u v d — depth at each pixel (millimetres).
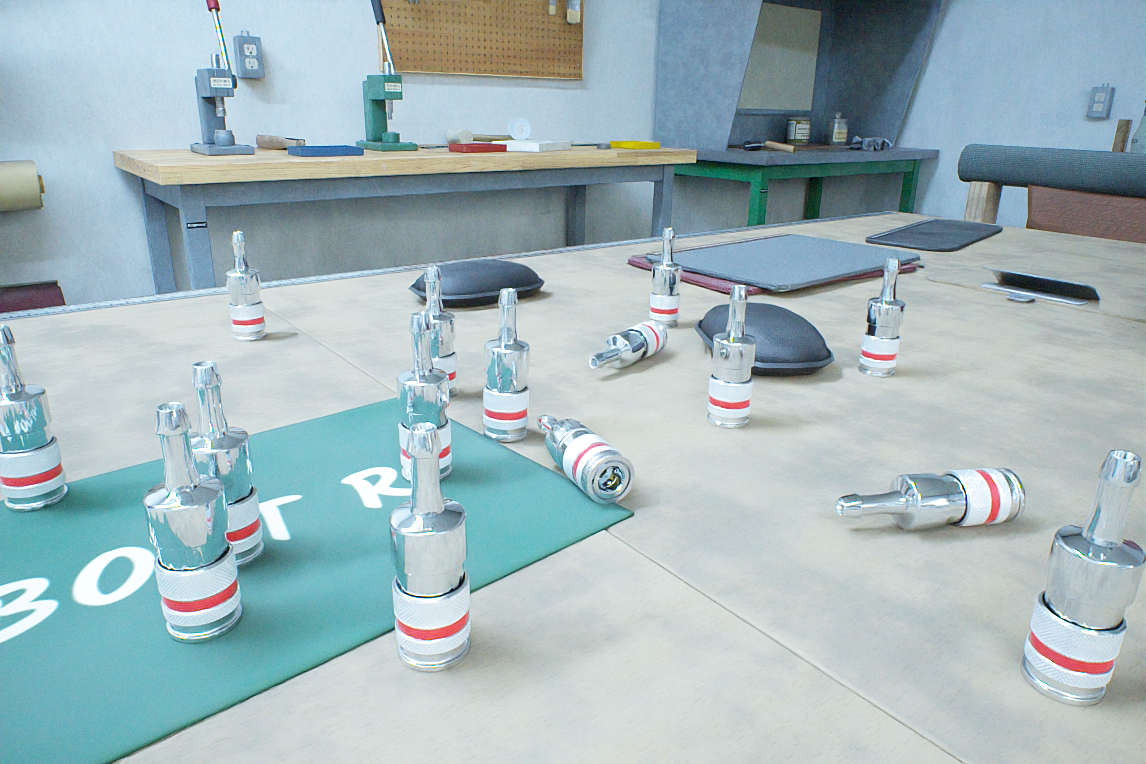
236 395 493
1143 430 466
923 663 265
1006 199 3462
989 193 1613
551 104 3023
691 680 255
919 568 320
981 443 443
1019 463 418
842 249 967
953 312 734
